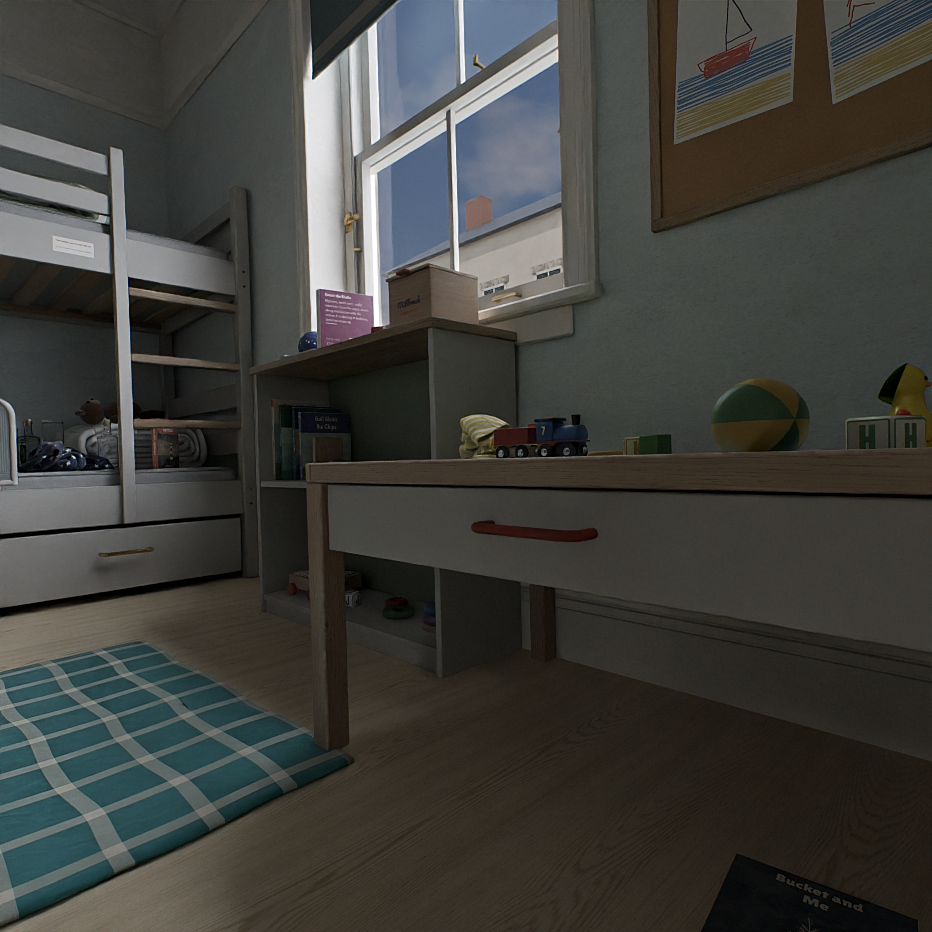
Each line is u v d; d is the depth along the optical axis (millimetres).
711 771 887
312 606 987
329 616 971
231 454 2722
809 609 465
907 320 922
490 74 1721
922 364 910
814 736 987
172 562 2273
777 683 1054
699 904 629
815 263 1009
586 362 1339
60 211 2160
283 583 1941
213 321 2822
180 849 741
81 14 2949
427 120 1928
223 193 2696
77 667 1404
